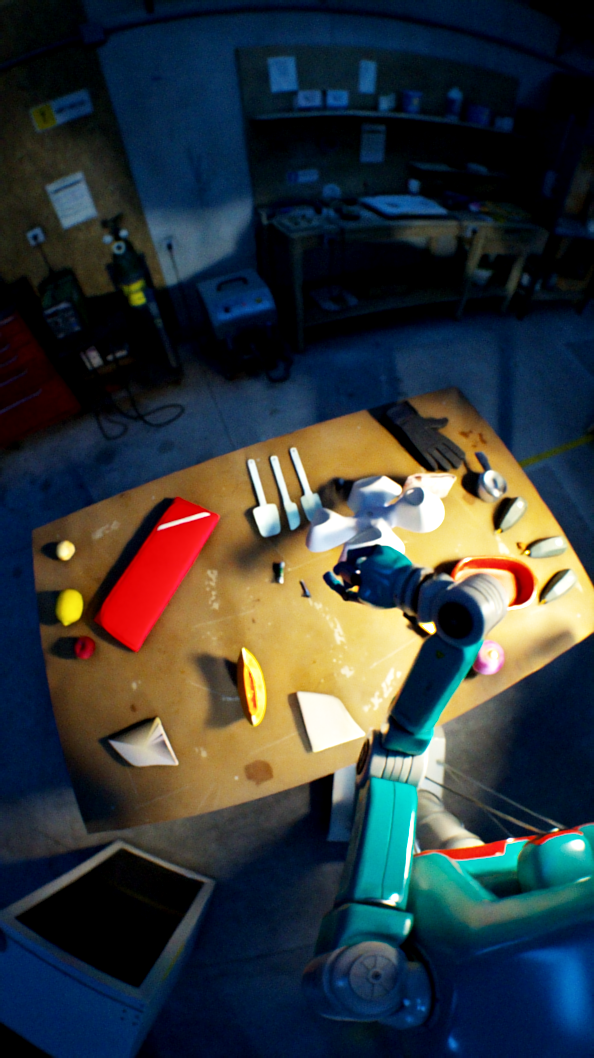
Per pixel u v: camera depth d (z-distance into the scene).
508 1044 0.112
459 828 0.632
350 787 1.257
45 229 1.463
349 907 0.278
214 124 1.252
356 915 0.267
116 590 0.918
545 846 0.308
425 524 0.762
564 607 0.827
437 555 0.920
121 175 1.367
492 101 1.173
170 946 0.705
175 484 1.070
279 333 2.505
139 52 0.767
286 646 0.863
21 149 0.997
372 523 0.828
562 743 1.309
